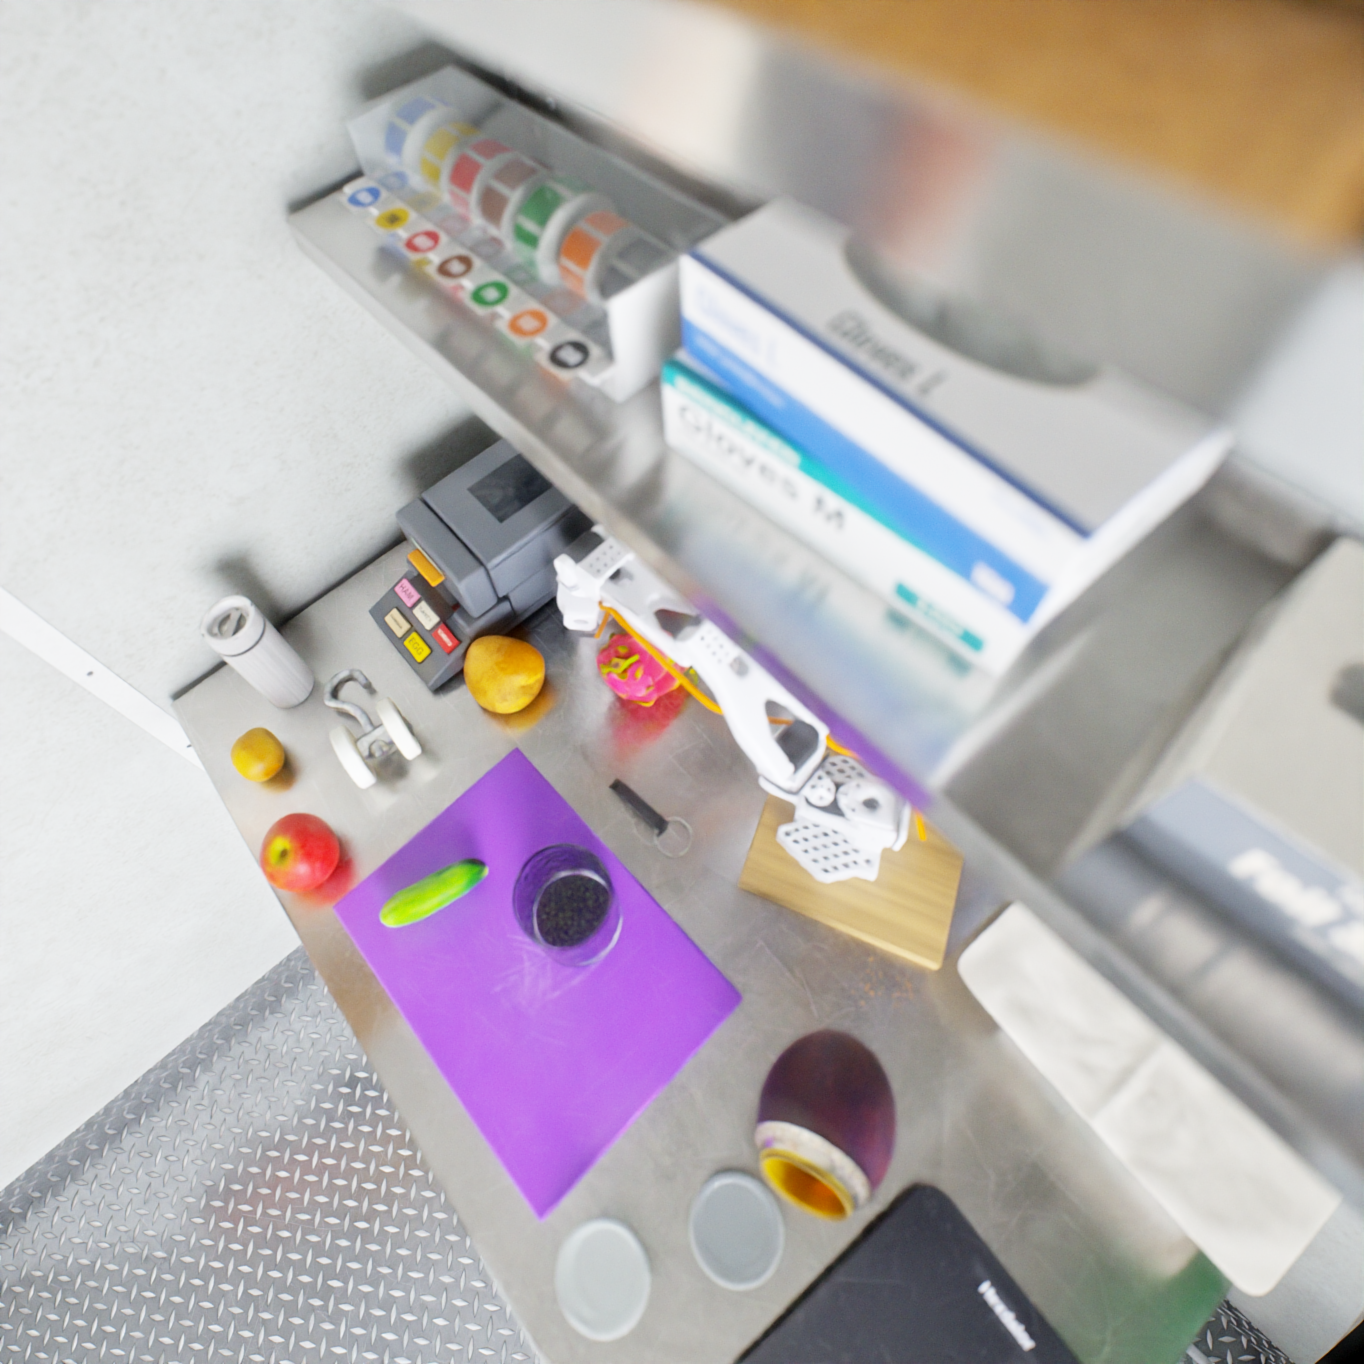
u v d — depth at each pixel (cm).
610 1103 64.8
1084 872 33.0
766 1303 58.0
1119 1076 58.2
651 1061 66.2
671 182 63.2
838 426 35.7
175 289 65.7
